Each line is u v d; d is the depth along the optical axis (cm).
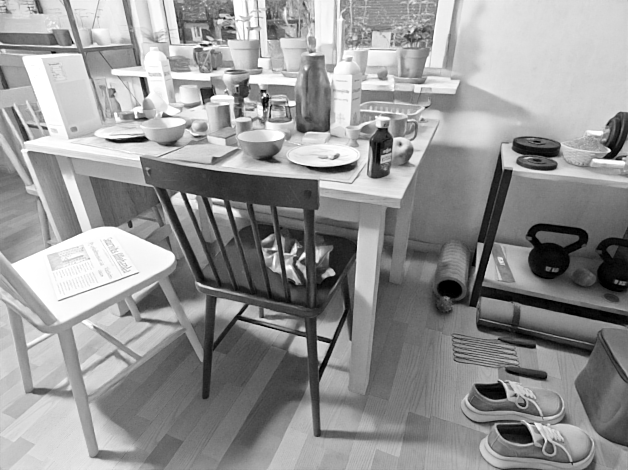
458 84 151.8
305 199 73.3
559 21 139.8
